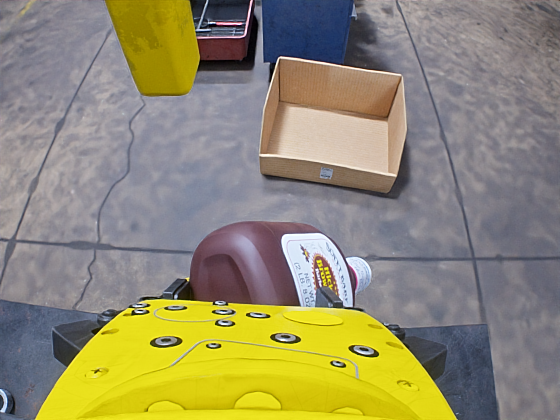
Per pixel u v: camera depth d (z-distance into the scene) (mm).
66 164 1687
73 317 499
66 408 51
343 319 120
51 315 498
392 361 83
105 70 2051
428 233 1518
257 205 1578
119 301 1354
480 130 1832
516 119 1893
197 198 1592
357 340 97
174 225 1525
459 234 1516
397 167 1489
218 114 1844
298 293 201
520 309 1340
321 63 1609
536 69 2168
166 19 244
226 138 1762
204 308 122
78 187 1618
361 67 2054
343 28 1642
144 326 96
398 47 2177
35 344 474
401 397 64
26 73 2082
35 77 2053
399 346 99
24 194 1597
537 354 1242
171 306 120
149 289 1383
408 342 142
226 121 1819
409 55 2139
